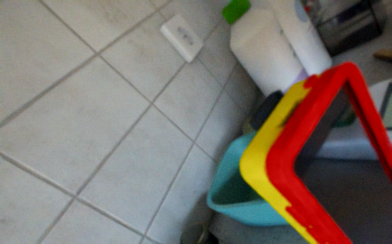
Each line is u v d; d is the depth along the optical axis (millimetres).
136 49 332
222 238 315
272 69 321
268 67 320
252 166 103
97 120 267
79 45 272
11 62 220
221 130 429
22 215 200
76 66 264
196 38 423
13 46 225
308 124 93
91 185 247
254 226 290
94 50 285
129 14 338
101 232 243
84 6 289
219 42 497
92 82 273
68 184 231
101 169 258
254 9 295
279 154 90
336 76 99
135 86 316
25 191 206
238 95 501
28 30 237
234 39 312
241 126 480
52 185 221
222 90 462
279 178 92
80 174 241
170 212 309
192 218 333
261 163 99
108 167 264
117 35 314
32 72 231
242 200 323
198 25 456
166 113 344
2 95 210
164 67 363
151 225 285
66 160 235
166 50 375
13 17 230
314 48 388
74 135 246
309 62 397
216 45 486
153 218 289
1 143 201
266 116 119
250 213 250
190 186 344
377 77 317
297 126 92
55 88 243
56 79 246
